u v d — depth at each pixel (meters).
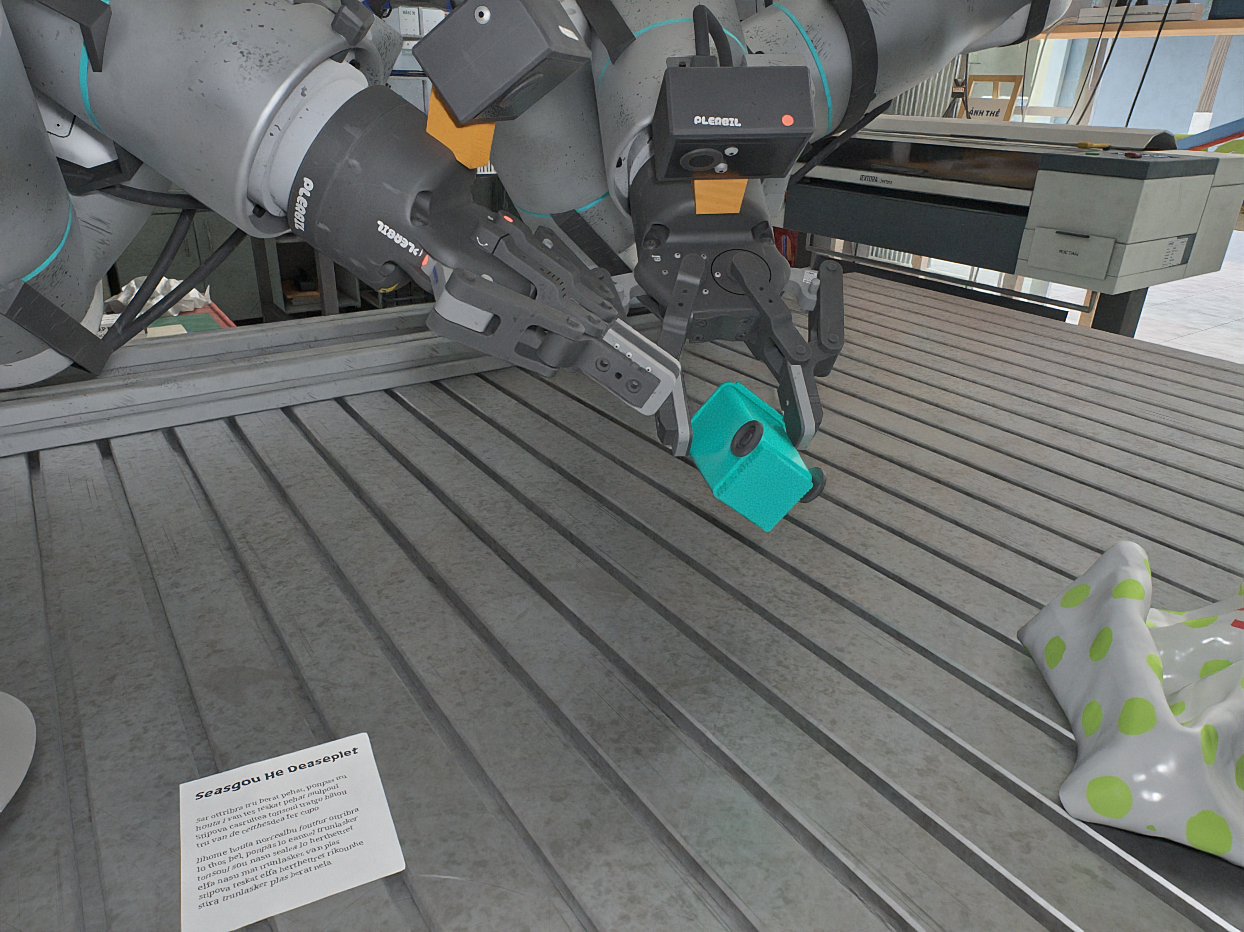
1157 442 0.744
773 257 0.441
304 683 0.429
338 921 0.303
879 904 0.321
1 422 0.645
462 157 0.339
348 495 0.610
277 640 0.471
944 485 0.662
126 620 0.465
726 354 0.954
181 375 0.729
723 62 0.423
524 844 0.350
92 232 0.412
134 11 0.307
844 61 0.595
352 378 0.797
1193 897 0.321
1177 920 0.312
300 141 0.330
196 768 0.369
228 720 0.395
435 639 0.456
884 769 0.377
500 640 0.458
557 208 0.598
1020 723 0.407
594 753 0.389
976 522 0.597
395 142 0.328
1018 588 0.519
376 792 0.357
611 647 0.456
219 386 0.727
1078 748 0.383
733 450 0.357
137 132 0.328
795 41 0.591
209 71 0.310
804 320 1.103
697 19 0.391
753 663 0.444
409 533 0.562
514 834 0.354
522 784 0.364
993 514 0.609
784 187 0.512
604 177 0.588
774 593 0.506
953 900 0.317
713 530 0.576
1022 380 0.899
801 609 0.491
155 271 0.463
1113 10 2.005
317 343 0.884
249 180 0.340
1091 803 0.343
